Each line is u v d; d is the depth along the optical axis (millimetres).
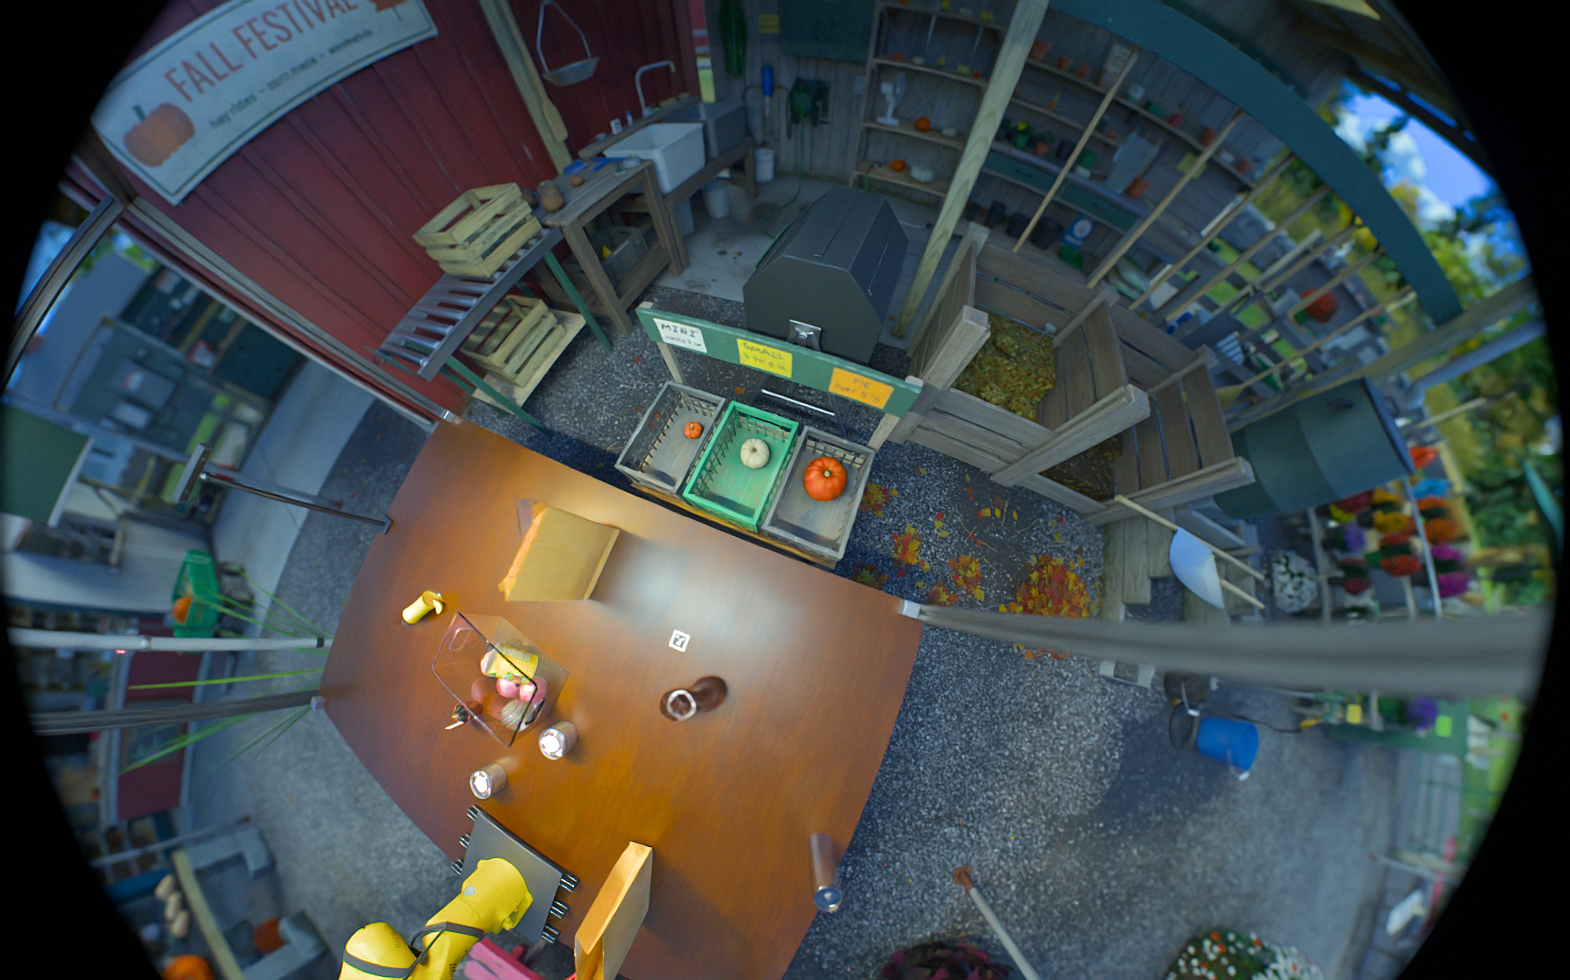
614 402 1764
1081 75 1037
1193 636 152
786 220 2431
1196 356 938
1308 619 1135
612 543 765
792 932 448
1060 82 1182
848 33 1349
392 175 789
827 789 579
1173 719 1066
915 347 1780
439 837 470
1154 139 1134
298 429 1831
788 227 1152
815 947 829
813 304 977
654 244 1964
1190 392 990
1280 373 1627
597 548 704
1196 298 895
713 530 784
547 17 857
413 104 673
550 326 1482
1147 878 763
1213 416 860
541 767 576
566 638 689
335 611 1280
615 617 710
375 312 1026
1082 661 1250
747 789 580
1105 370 955
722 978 394
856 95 1904
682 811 559
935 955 704
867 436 1668
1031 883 875
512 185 909
